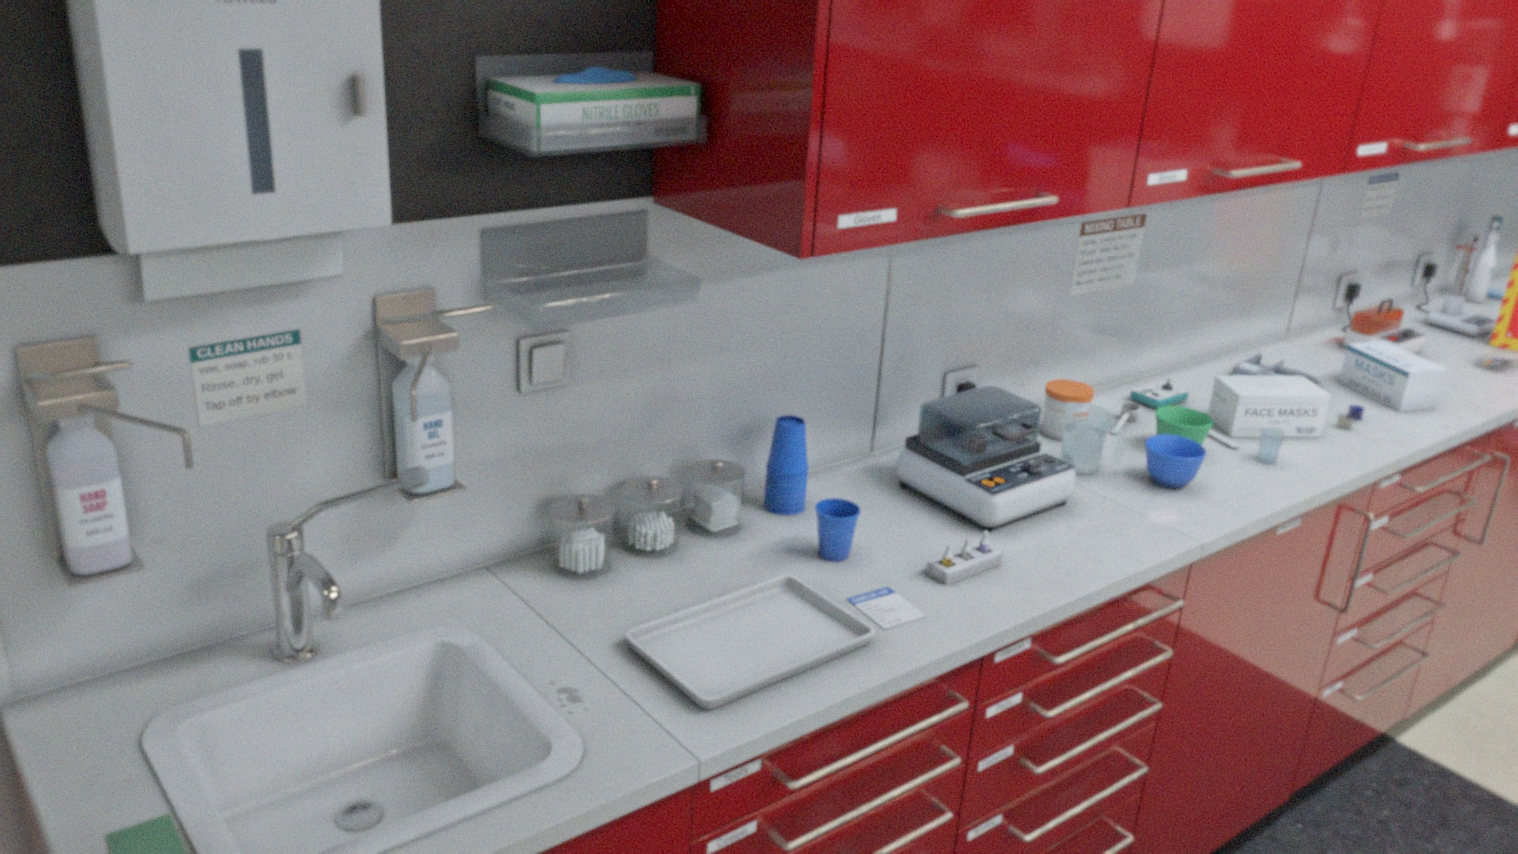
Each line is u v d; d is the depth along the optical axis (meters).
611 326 1.847
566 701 1.555
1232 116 2.068
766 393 2.087
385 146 1.423
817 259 2.056
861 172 1.599
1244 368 2.763
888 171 1.627
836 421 2.216
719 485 1.931
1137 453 2.379
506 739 1.558
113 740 1.437
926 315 2.268
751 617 1.757
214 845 1.288
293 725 1.556
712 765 1.482
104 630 1.534
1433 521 2.601
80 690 1.518
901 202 1.661
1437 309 3.416
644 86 1.595
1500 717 3.234
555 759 1.445
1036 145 1.790
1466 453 2.679
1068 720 2.000
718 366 2.002
